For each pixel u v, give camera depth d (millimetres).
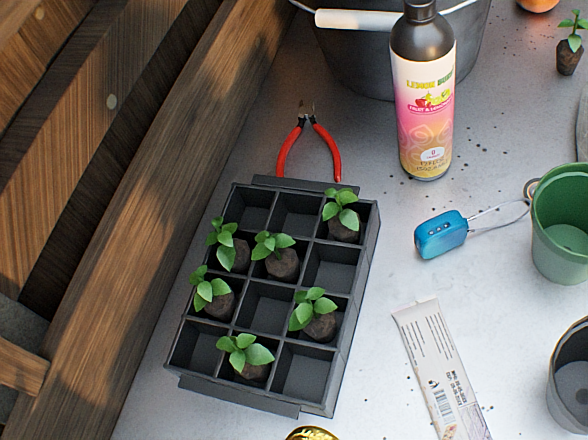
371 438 431
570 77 573
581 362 419
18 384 359
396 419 435
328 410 423
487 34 631
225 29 556
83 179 549
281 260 486
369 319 485
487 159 542
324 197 510
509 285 471
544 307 454
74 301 416
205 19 712
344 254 494
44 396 387
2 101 430
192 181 551
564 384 413
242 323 481
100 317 443
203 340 505
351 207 513
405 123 477
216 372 445
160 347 513
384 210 538
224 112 588
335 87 635
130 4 497
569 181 439
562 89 567
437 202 529
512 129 554
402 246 514
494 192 521
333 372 425
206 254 506
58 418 405
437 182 541
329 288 505
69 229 538
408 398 442
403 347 465
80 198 551
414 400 440
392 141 578
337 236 492
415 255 506
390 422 435
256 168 598
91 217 573
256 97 655
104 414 465
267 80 665
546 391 407
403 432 428
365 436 433
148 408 484
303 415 453
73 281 426
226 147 607
